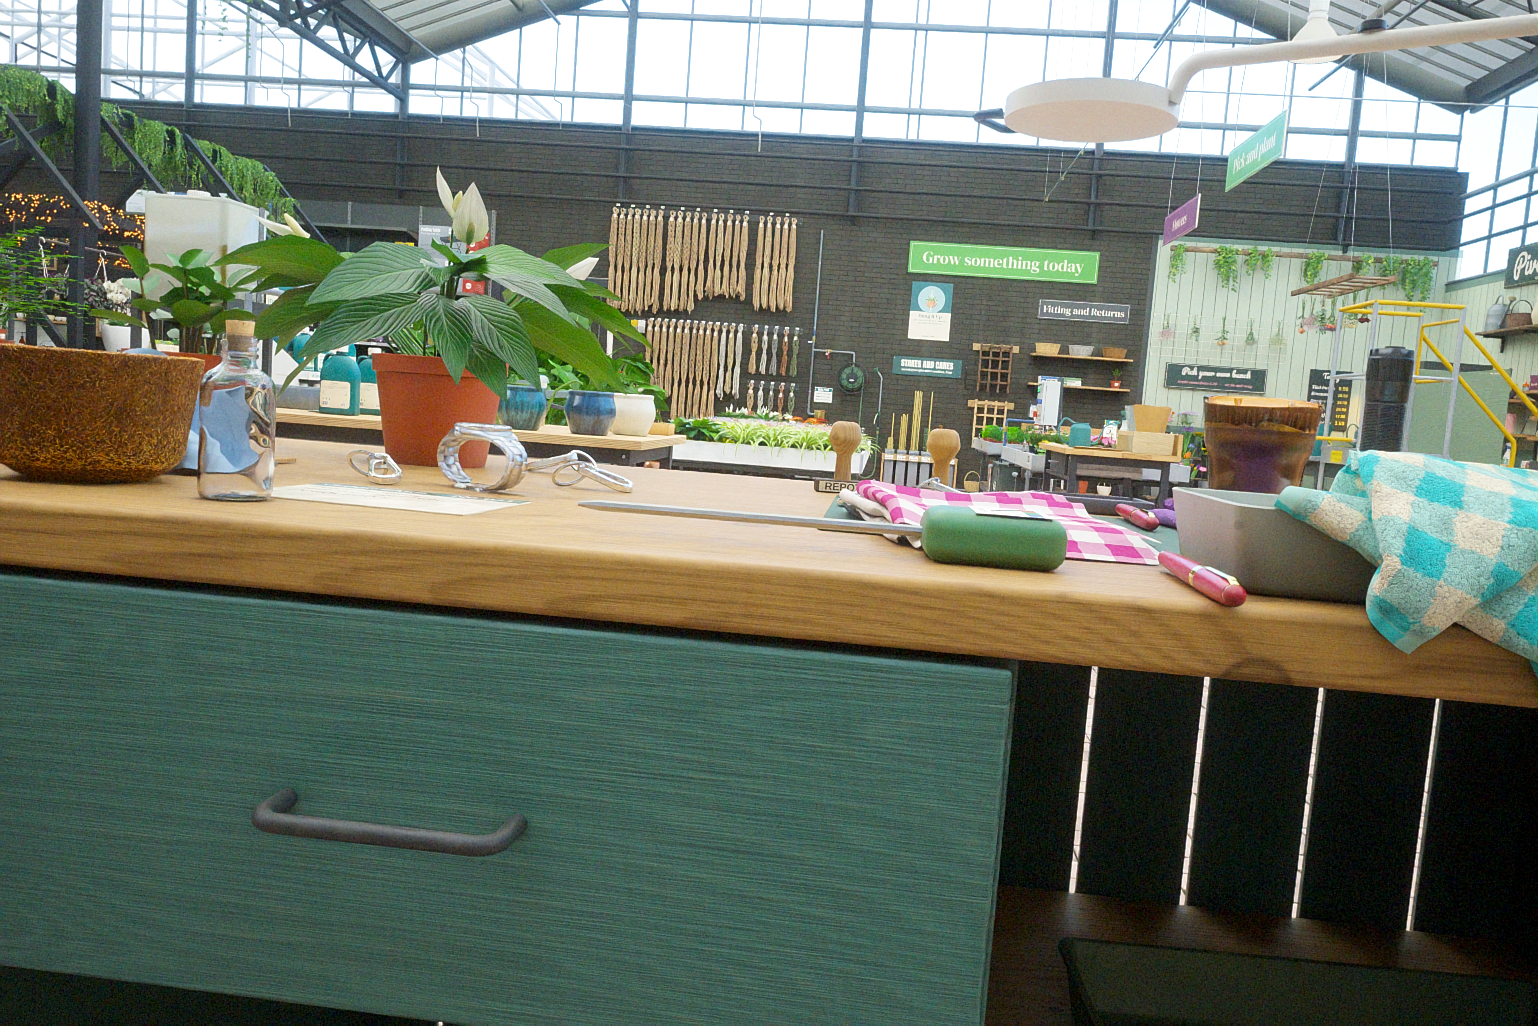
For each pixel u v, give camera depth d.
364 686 0.581
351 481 0.826
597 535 0.621
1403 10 12.514
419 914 0.588
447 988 0.590
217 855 0.597
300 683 0.584
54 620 0.595
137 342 3.661
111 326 8.820
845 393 14.628
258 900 0.596
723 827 0.568
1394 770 1.155
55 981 0.755
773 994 0.572
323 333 0.921
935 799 0.556
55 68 15.406
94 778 0.600
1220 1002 0.940
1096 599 0.541
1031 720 1.188
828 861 0.564
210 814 0.595
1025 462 7.941
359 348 15.180
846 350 14.582
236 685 0.588
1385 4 12.433
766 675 0.559
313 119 15.140
